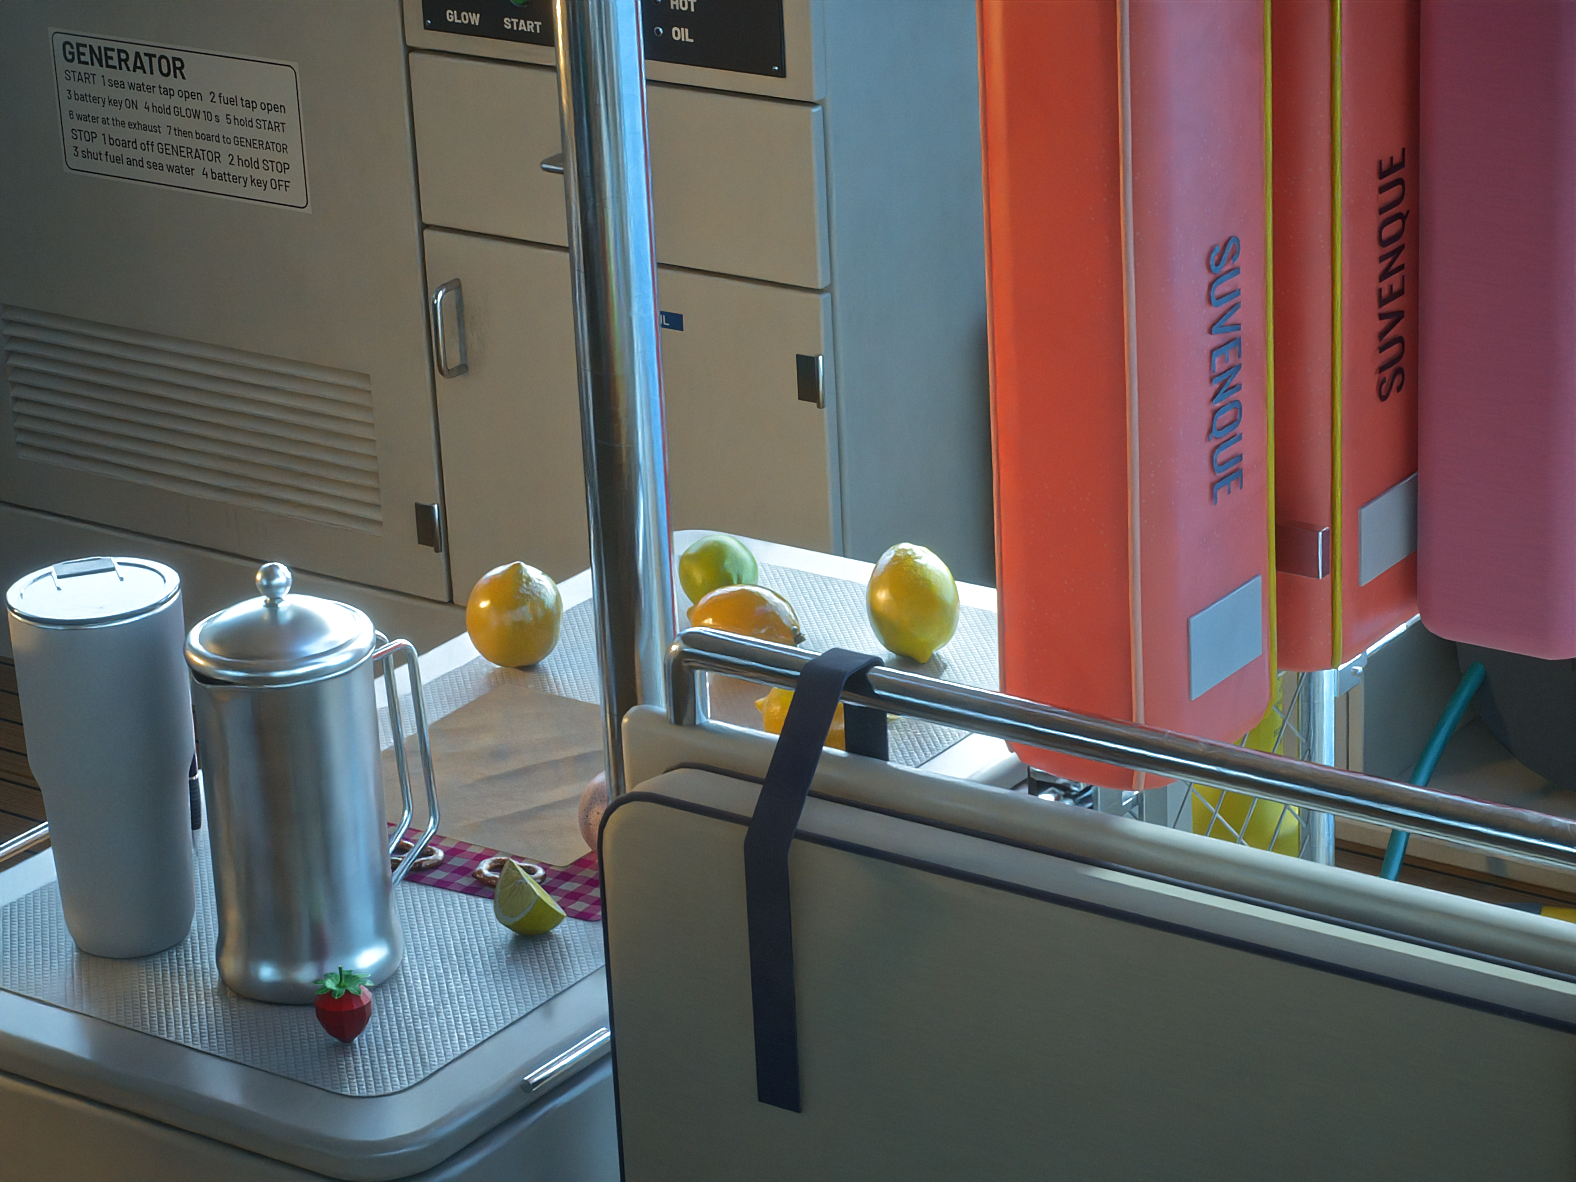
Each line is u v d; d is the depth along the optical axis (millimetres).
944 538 4118
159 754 2471
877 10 3869
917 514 4071
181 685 2478
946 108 3989
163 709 2465
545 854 2623
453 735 2801
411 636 4324
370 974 2407
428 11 4035
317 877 2426
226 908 2453
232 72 4211
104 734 2451
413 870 2609
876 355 3966
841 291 3901
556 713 2827
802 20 3794
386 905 2469
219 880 2451
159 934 2515
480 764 2754
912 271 3990
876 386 3975
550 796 2702
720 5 3835
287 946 2440
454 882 2594
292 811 2409
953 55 3982
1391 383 2605
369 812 2438
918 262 3996
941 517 4107
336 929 2442
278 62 4172
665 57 3890
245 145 4233
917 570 2861
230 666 2381
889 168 3929
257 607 2415
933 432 4069
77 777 2463
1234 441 2457
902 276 3978
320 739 2400
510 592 2868
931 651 2872
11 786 4322
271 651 2384
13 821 4243
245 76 4203
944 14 3958
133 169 4334
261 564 4419
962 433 4111
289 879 2424
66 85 4349
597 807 2570
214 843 2445
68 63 4338
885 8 3878
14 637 2456
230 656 2388
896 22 3897
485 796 2707
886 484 4018
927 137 3971
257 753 2397
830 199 3867
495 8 3986
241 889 2436
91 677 2438
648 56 3901
